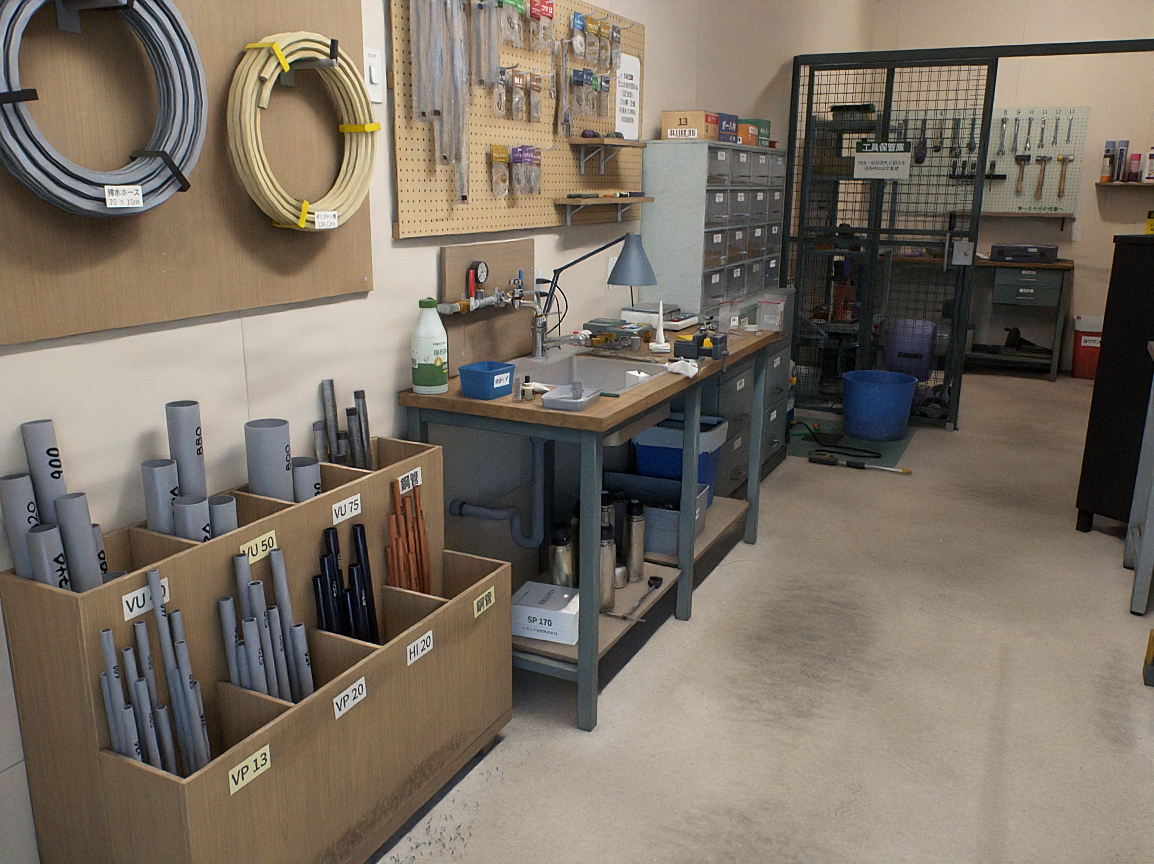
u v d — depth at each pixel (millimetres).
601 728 2506
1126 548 3578
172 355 1844
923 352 5693
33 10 1444
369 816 1929
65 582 1567
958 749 2432
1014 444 5313
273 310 2070
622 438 2570
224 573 1756
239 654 1745
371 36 2246
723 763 2361
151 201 1649
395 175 2390
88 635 1511
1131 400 3712
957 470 4814
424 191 2466
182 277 1823
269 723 1640
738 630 3064
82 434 1690
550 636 2592
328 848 1819
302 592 1956
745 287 4339
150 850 1552
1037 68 7119
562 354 3040
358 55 2190
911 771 2338
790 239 5793
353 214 2242
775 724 2534
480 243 2721
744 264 4253
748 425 4286
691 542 3060
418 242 2510
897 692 2702
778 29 5210
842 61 5388
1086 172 7128
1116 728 2535
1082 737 2492
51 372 1623
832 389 6338
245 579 1767
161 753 1630
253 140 1854
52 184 1488
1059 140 7139
